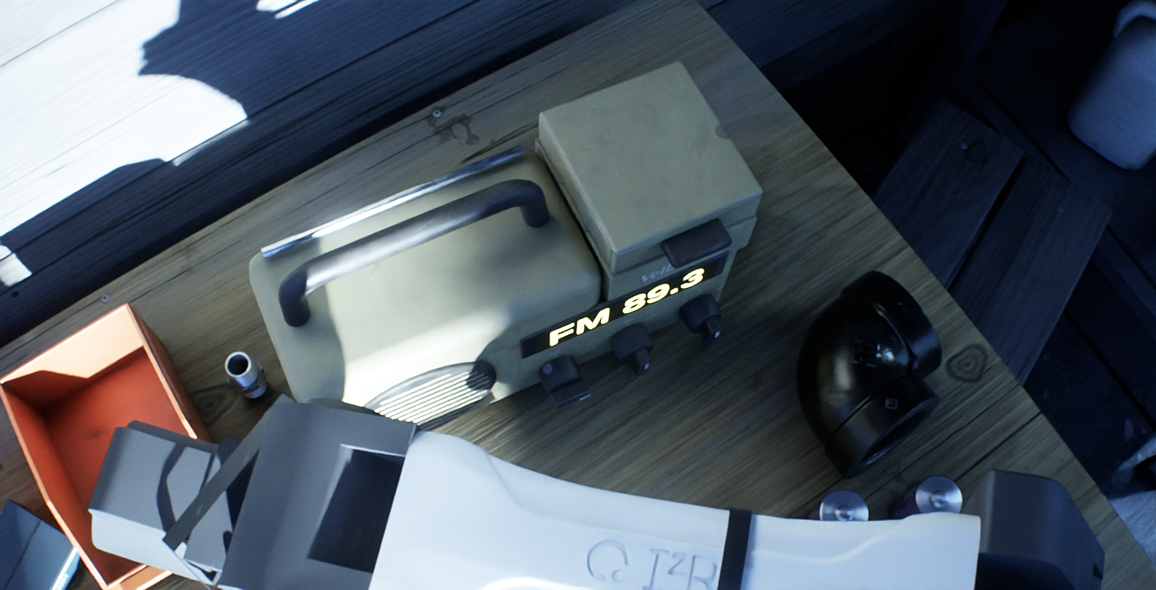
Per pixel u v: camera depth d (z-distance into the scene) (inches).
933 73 59.27
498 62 37.29
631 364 30.08
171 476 15.11
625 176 24.49
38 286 31.72
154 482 15.02
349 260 22.59
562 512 12.62
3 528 26.70
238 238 31.31
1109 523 28.49
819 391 27.28
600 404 29.59
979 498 12.05
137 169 30.33
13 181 27.29
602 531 12.36
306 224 31.54
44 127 26.45
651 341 28.46
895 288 27.58
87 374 28.63
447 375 25.02
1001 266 45.35
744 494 28.68
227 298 30.53
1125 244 54.13
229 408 29.21
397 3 31.35
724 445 29.21
